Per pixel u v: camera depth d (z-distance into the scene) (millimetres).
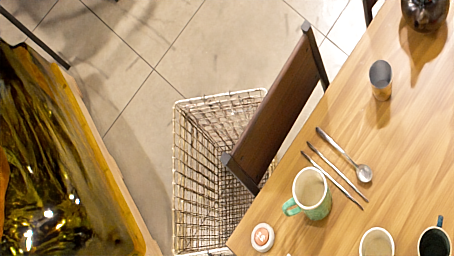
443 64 1289
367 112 1255
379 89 1190
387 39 1303
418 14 1196
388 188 1210
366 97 1264
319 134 1239
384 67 1226
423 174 1220
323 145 1233
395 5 1327
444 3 1228
